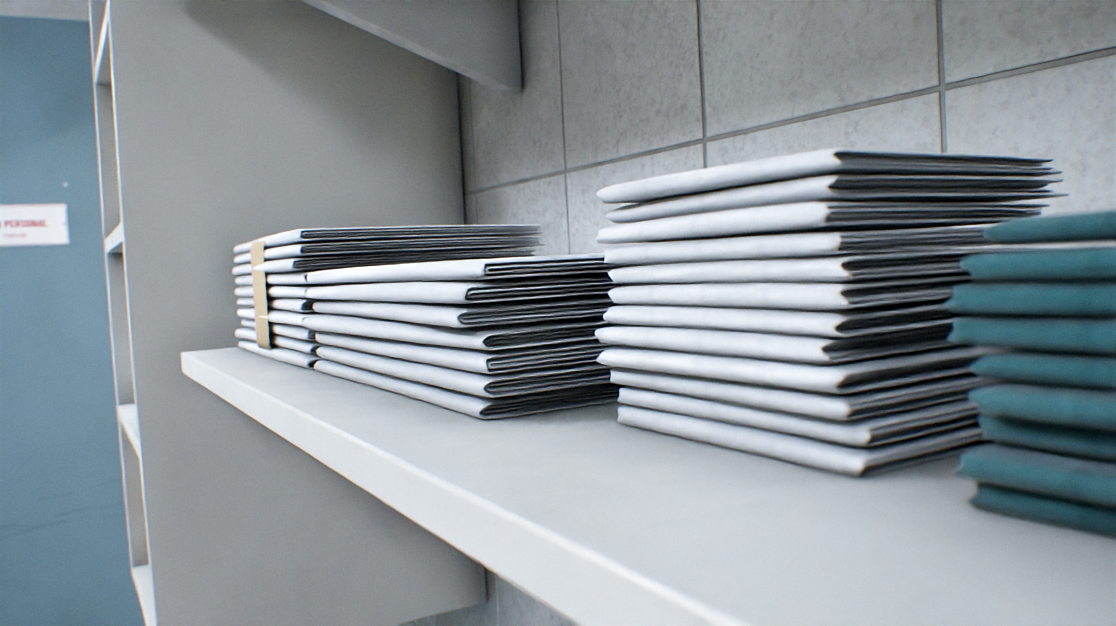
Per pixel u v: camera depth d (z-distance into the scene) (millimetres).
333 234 614
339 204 935
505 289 376
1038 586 162
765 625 153
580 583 201
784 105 570
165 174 847
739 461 276
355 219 944
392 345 456
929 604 157
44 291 2146
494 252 697
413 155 976
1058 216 193
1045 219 196
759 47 586
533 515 229
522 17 863
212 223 870
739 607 161
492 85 866
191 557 865
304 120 914
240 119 881
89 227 2195
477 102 965
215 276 872
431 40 819
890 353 264
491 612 1030
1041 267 191
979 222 293
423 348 422
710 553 192
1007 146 438
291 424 442
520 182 894
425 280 425
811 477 251
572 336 399
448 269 393
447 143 996
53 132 2148
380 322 467
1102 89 395
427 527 284
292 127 908
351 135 940
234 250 819
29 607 2138
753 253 274
